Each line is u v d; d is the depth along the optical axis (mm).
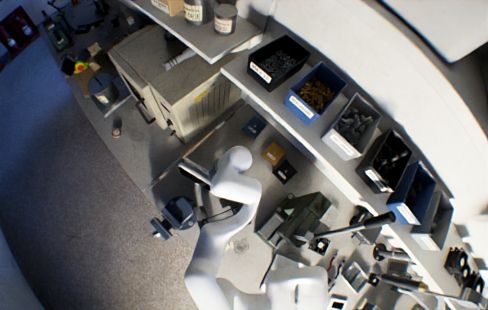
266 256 820
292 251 837
